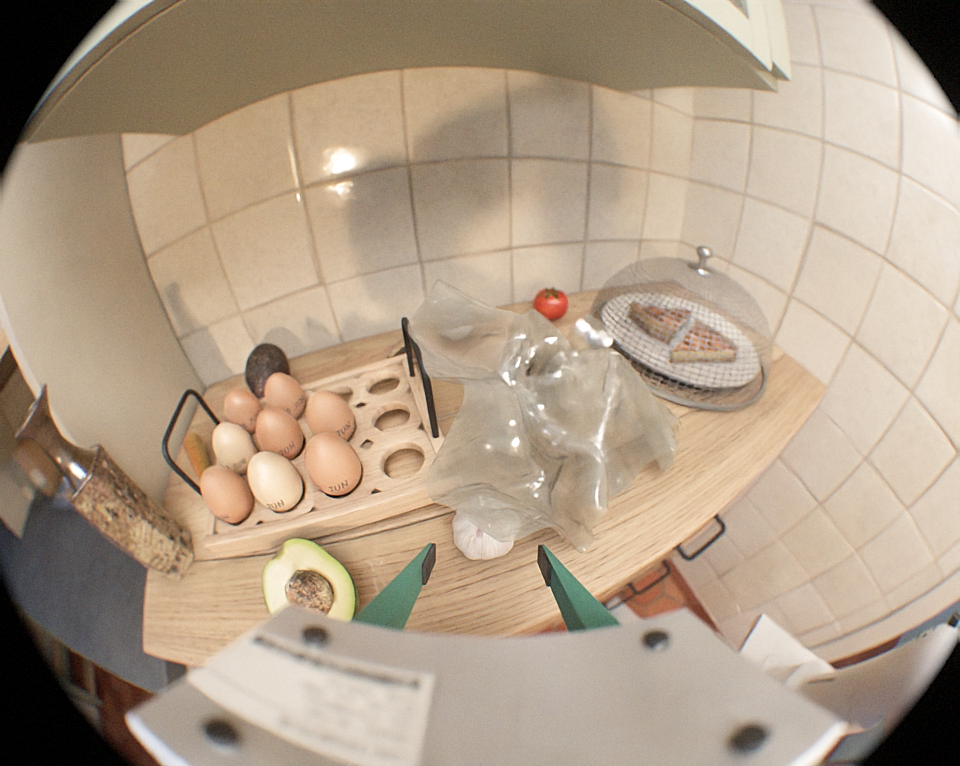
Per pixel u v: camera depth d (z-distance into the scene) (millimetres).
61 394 80
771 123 259
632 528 219
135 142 121
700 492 235
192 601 136
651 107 379
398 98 283
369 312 462
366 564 202
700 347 368
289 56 132
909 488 143
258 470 172
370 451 244
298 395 270
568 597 97
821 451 352
